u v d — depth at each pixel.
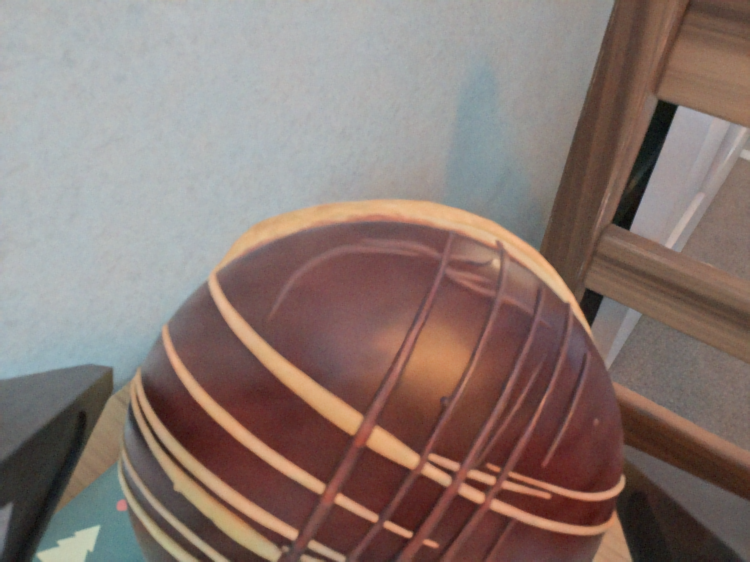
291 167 0.393
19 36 0.228
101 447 0.304
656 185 0.788
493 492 0.087
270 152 0.370
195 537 0.093
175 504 0.094
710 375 1.212
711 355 1.243
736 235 1.467
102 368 0.108
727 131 1.106
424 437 0.086
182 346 0.093
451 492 0.086
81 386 0.098
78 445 0.100
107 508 0.242
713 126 0.727
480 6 0.497
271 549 0.089
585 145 0.342
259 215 0.389
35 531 0.087
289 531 0.088
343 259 0.089
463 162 0.611
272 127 0.362
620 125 0.325
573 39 0.706
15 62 0.231
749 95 0.292
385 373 0.085
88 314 0.313
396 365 0.084
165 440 0.092
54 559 0.230
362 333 0.085
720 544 0.086
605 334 1.000
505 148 0.687
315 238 0.093
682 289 0.365
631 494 0.110
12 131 0.241
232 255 0.106
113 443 0.305
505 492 0.089
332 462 0.086
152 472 0.095
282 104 0.360
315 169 0.415
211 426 0.089
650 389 1.192
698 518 0.092
